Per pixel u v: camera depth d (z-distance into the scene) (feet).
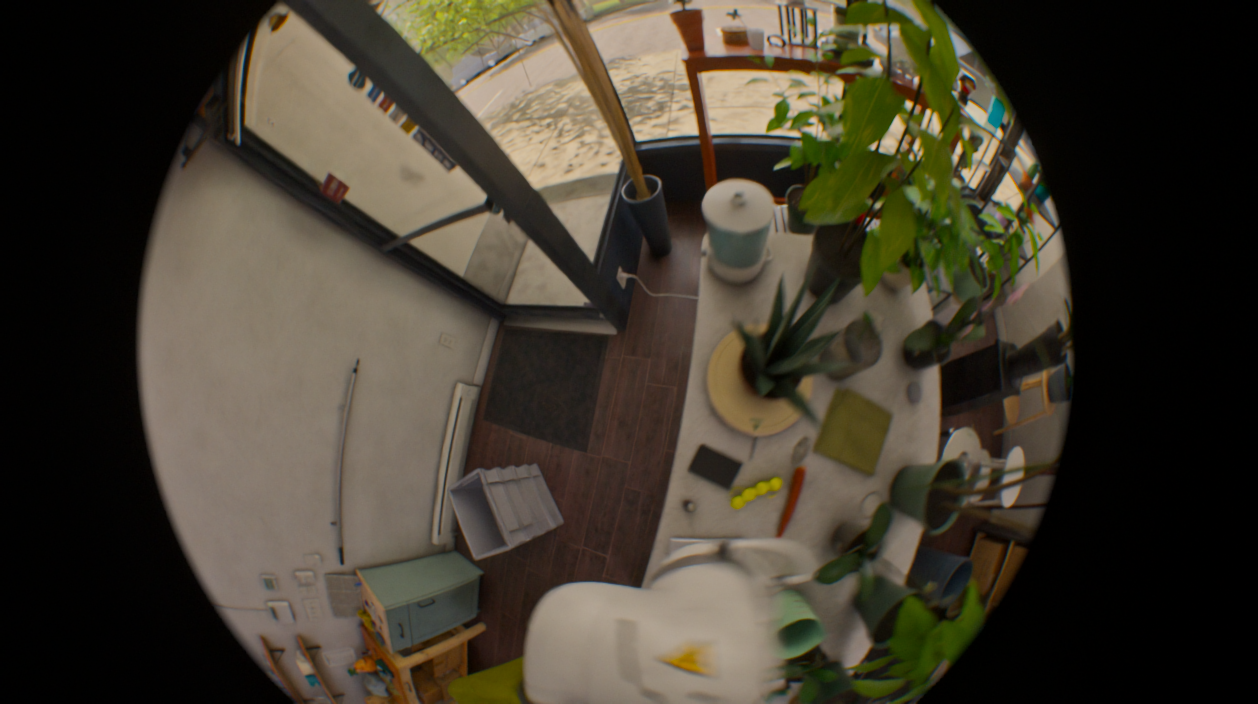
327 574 2.018
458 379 5.513
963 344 2.203
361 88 0.940
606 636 0.237
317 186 1.991
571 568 4.083
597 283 3.874
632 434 4.524
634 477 4.276
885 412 1.359
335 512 2.643
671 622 0.240
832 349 1.494
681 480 1.890
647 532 3.885
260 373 1.731
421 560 4.073
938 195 0.484
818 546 1.293
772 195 4.552
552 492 4.711
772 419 1.697
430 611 3.011
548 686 0.186
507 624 3.993
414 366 4.472
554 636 0.246
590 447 4.725
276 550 1.260
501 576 4.468
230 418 1.141
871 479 1.276
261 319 1.728
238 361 1.363
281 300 2.025
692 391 2.072
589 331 5.452
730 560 0.413
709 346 2.124
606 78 2.206
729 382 1.900
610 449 4.582
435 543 4.474
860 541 0.971
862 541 0.961
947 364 2.028
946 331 0.896
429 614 2.964
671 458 4.158
